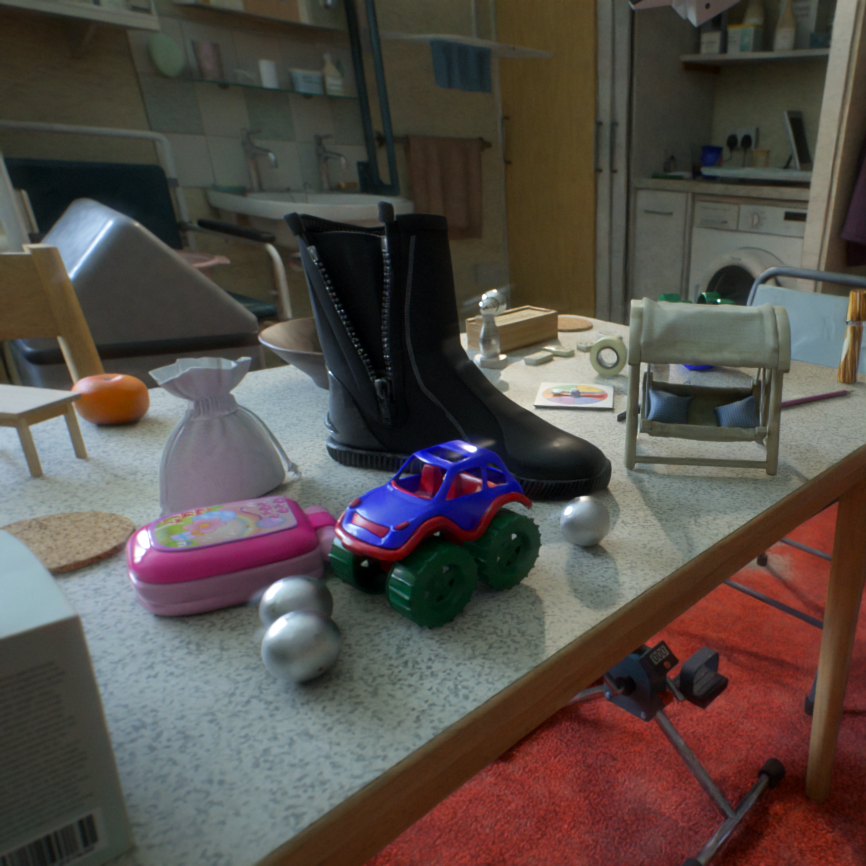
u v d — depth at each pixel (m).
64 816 0.362
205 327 1.666
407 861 1.258
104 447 0.822
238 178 2.755
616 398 1.046
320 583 0.528
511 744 0.605
